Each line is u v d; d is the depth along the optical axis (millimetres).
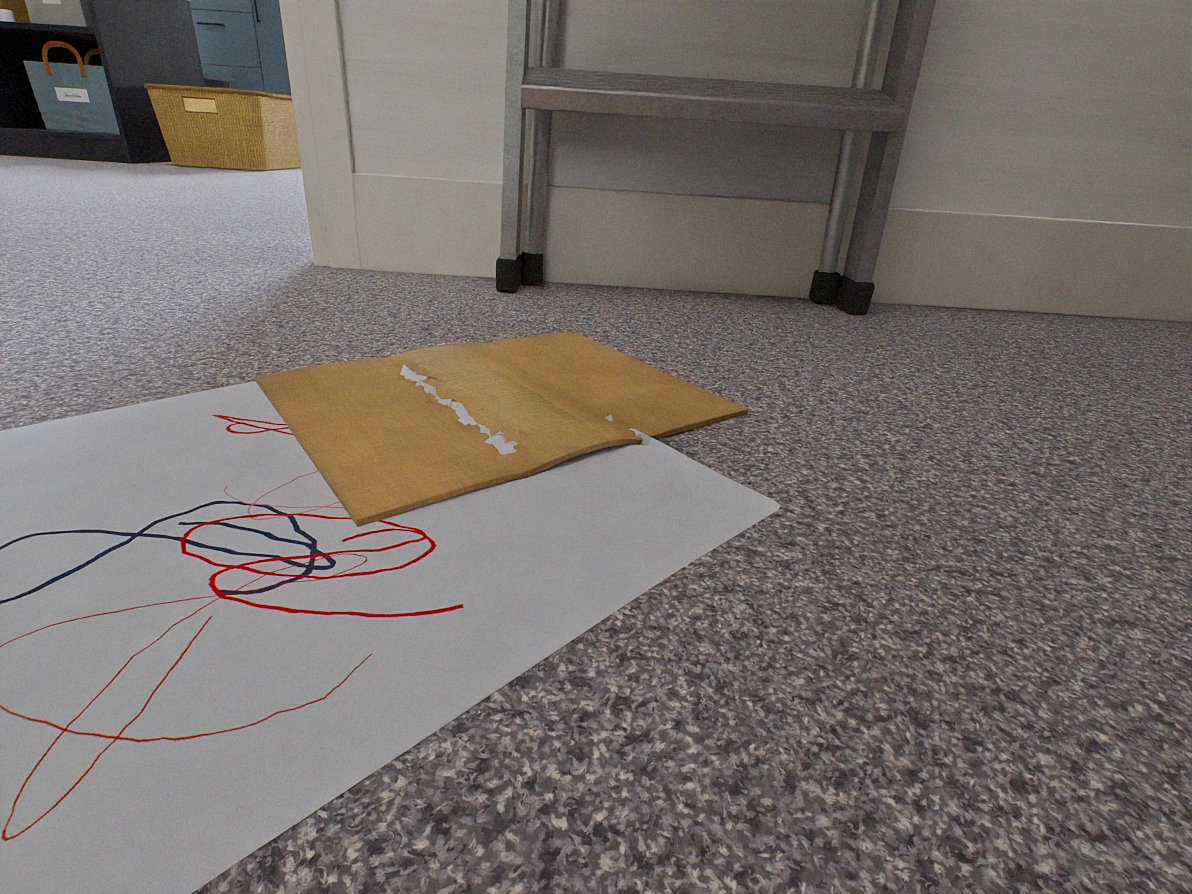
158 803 169
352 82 722
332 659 217
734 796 181
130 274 710
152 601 238
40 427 360
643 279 804
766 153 746
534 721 200
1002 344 659
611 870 161
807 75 709
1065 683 228
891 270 792
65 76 2141
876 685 222
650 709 207
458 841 165
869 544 303
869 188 696
